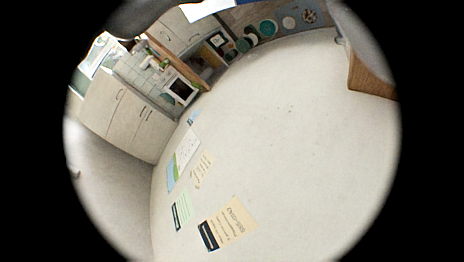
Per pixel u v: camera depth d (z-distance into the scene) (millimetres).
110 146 615
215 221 182
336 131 126
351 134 99
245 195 190
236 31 816
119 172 530
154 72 879
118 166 567
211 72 1209
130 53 552
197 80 795
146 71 802
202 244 146
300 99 226
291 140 194
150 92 938
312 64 246
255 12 482
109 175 391
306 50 308
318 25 290
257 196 172
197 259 109
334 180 92
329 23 212
